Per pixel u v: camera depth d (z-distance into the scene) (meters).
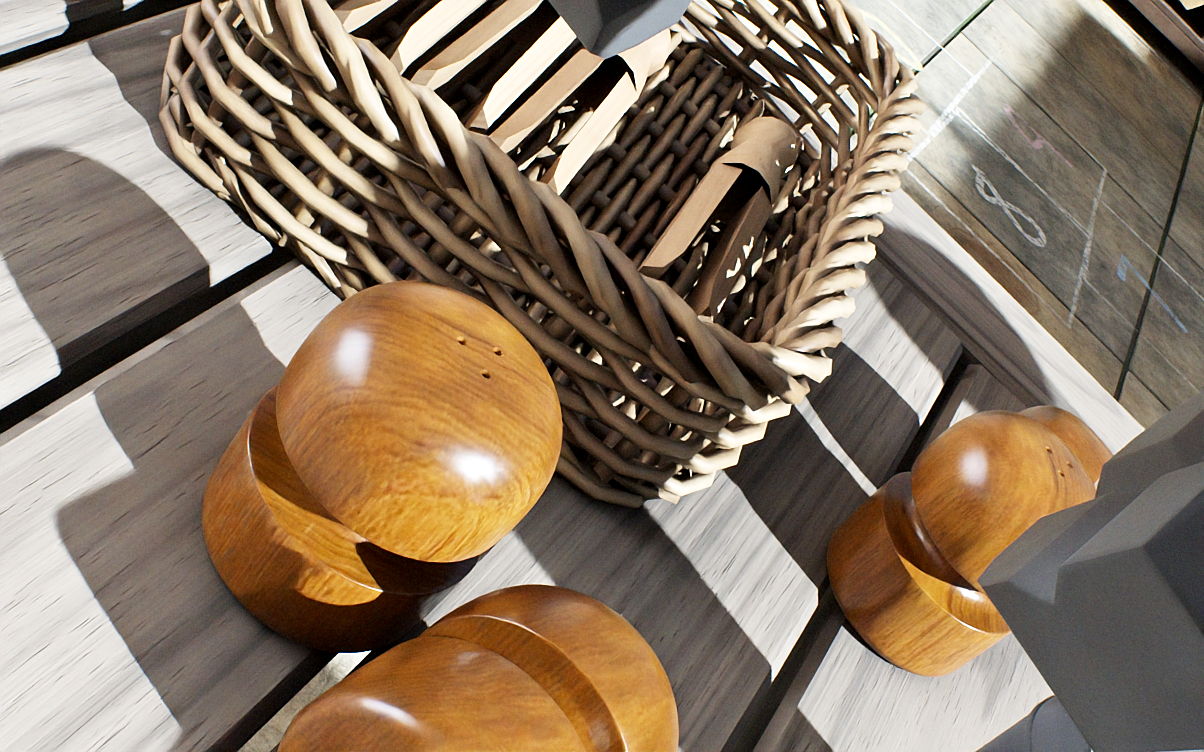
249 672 0.282
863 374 0.486
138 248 0.335
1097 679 0.065
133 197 0.345
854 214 0.428
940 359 0.523
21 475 0.279
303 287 0.358
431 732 0.234
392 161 0.340
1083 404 0.571
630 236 0.440
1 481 0.275
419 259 0.349
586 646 0.262
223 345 0.331
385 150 0.340
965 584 0.389
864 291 0.523
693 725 0.341
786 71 0.544
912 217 0.586
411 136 0.334
